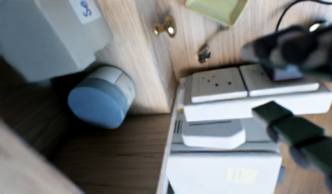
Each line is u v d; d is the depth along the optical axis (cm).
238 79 26.4
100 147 25.4
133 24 19.8
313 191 179.5
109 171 21.3
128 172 20.4
